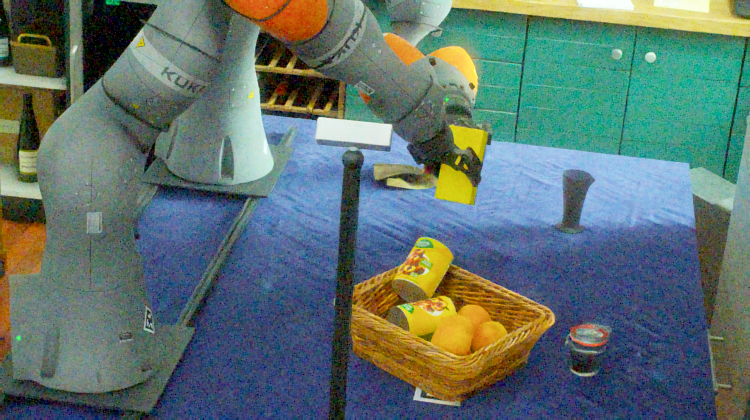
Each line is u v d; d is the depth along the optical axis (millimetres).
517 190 3380
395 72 2446
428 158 2722
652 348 2754
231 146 3230
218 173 3231
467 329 2614
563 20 4117
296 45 2344
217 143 3222
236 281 2890
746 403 2803
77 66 4358
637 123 4210
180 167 3256
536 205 3311
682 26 4050
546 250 3105
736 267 3117
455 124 2916
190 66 2283
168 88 2292
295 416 2467
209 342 2670
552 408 2541
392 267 2988
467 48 4187
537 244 3128
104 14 4554
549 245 3128
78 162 2297
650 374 2667
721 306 3269
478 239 3132
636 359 2713
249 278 2905
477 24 4154
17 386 2448
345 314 1869
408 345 2517
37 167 2355
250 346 2667
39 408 2440
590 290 2951
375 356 2624
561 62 4167
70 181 2295
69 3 4313
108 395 2441
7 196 4646
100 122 2350
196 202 3211
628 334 2797
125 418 2393
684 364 2707
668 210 3332
